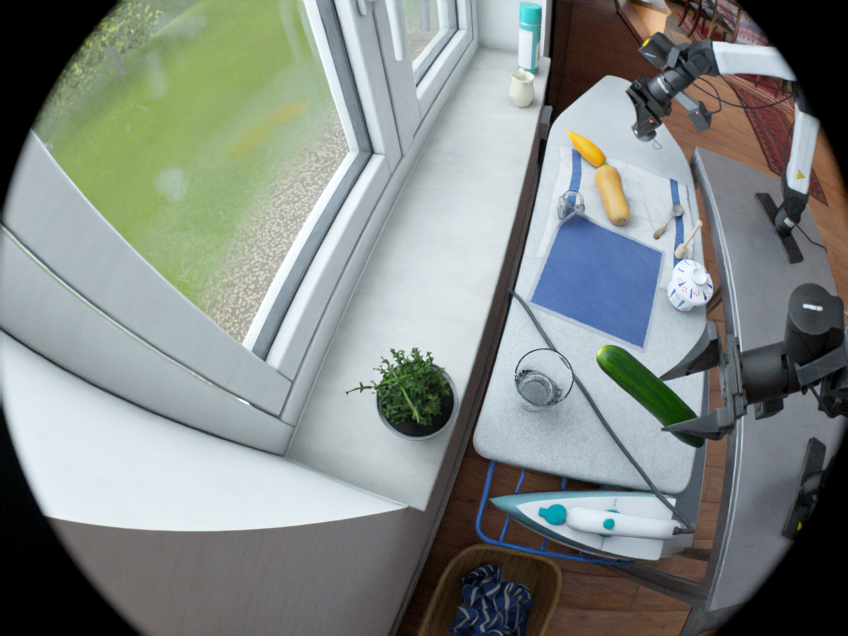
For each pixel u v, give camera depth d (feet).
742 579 1.129
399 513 1.519
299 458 1.814
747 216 2.127
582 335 2.027
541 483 4.260
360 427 1.863
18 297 0.444
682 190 2.411
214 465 0.733
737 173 2.319
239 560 0.398
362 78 1.691
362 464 1.781
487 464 4.443
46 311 0.532
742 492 1.381
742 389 0.896
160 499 0.337
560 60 4.128
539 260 2.255
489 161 2.551
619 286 2.125
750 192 2.225
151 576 0.234
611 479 1.676
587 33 3.597
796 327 0.700
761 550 1.176
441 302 2.118
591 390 1.891
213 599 0.335
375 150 2.157
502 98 2.887
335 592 0.862
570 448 1.776
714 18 7.455
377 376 1.971
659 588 1.742
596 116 2.827
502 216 2.331
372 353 2.028
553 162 2.600
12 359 0.343
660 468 1.652
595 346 1.992
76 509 0.174
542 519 1.513
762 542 1.199
